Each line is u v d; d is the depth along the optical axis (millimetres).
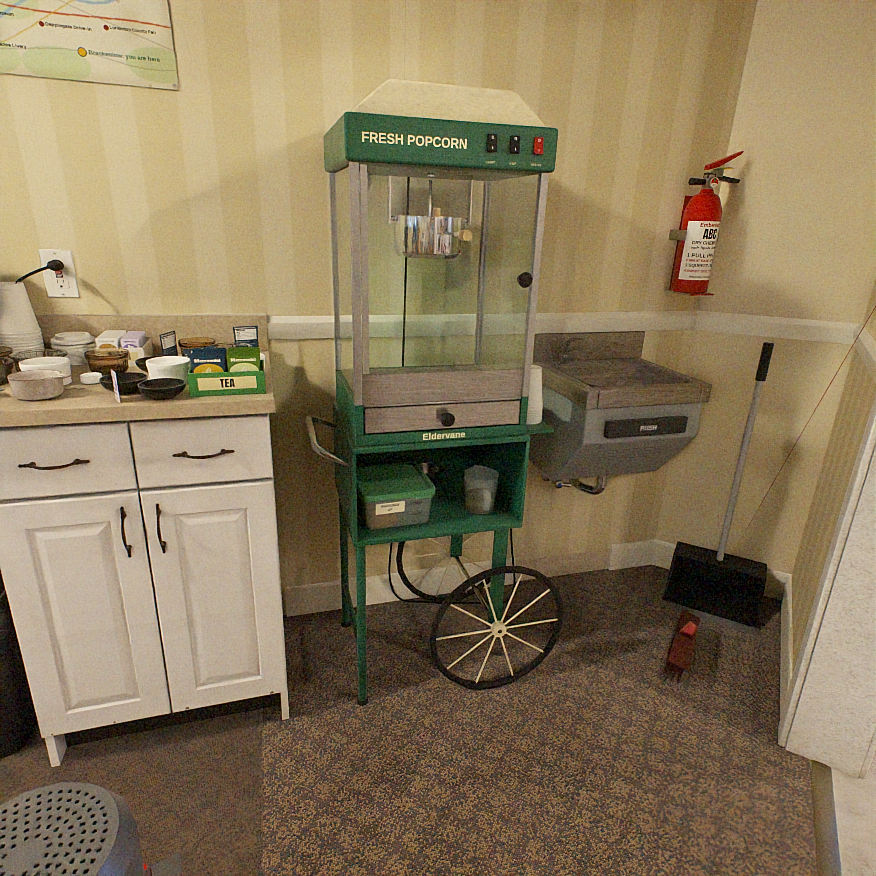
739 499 2143
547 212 1769
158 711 1447
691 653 1746
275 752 1490
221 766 1450
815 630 1436
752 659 1867
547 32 1603
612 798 1402
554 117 1682
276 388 1726
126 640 1368
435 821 1334
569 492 2145
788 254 1863
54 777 1425
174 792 1385
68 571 1272
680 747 1545
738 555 2202
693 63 1740
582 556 2266
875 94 1669
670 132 1790
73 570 1274
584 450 1705
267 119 1493
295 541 1911
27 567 1245
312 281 1652
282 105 1492
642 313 1965
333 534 1940
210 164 1492
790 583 2081
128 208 1477
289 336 1677
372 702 1648
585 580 2241
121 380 1277
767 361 1900
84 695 1380
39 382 1157
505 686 1719
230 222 1548
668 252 1925
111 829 547
